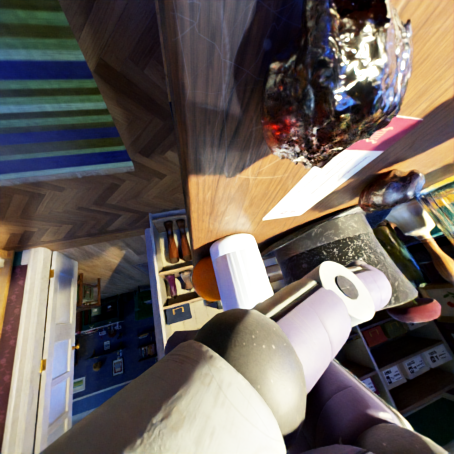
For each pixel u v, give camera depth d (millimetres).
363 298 55
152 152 1197
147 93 880
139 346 5514
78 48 684
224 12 56
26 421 1438
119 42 699
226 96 79
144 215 1880
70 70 732
